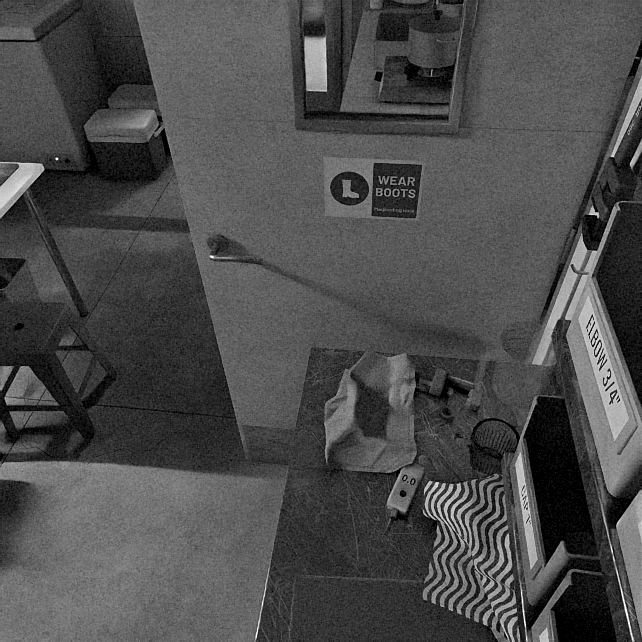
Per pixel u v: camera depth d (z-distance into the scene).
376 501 0.987
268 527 1.833
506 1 0.858
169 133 1.095
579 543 0.505
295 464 1.042
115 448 2.059
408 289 1.312
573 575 0.403
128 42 3.446
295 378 1.615
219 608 1.662
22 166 2.063
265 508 1.880
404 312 1.368
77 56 3.202
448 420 1.095
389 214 1.166
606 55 0.896
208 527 1.838
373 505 0.981
